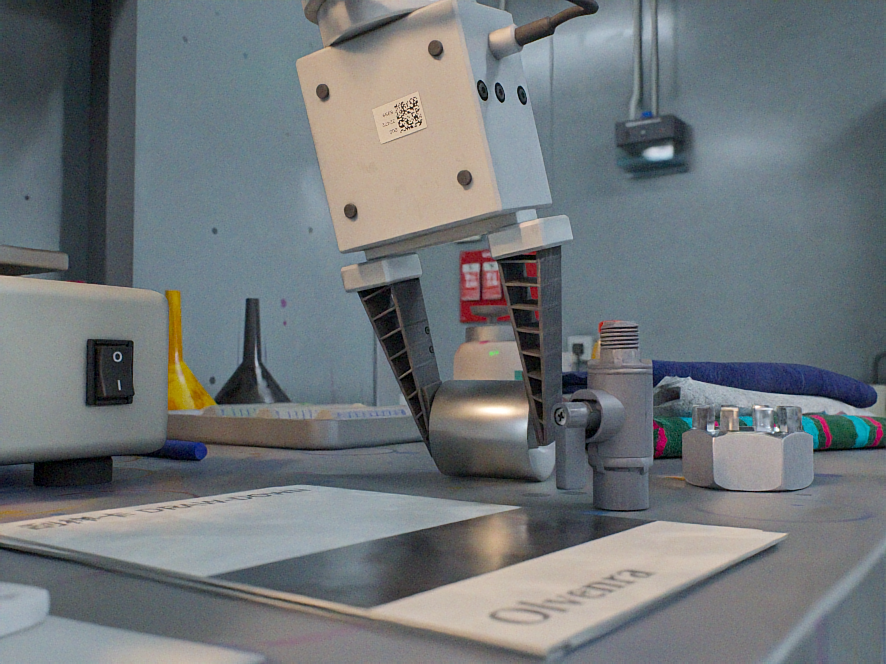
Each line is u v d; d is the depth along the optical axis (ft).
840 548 0.801
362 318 3.902
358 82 1.217
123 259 2.706
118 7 2.713
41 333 1.157
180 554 0.724
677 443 1.643
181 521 0.888
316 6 1.222
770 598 0.621
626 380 1.015
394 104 1.194
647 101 10.085
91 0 2.745
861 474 1.401
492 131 1.159
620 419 1.008
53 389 1.169
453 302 11.430
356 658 0.489
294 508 0.975
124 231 2.712
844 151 8.922
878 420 1.884
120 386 1.224
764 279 9.306
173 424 2.060
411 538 0.795
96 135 2.705
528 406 1.251
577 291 10.478
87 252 2.708
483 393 1.295
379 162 1.223
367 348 3.925
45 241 2.679
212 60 3.233
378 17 1.162
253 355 2.793
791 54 9.238
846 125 8.921
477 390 1.304
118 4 2.713
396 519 0.901
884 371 8.651
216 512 0.946
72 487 1.236
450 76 1.148
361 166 1.238
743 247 9.437
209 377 3.187
